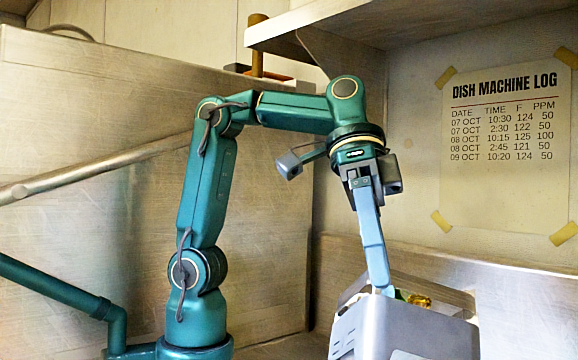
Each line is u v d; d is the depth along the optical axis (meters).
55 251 0.664
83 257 0.690
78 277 0.686
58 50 0.680
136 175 0.742
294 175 0.519
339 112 0.517
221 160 0.632
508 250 0.742
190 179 0.628
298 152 0.981
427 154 0.861
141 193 0.748
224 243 0.857
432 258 0.793
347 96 0.520
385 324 0.380
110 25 2.245
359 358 0.372
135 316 0.746
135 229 0.743
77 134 0.682
